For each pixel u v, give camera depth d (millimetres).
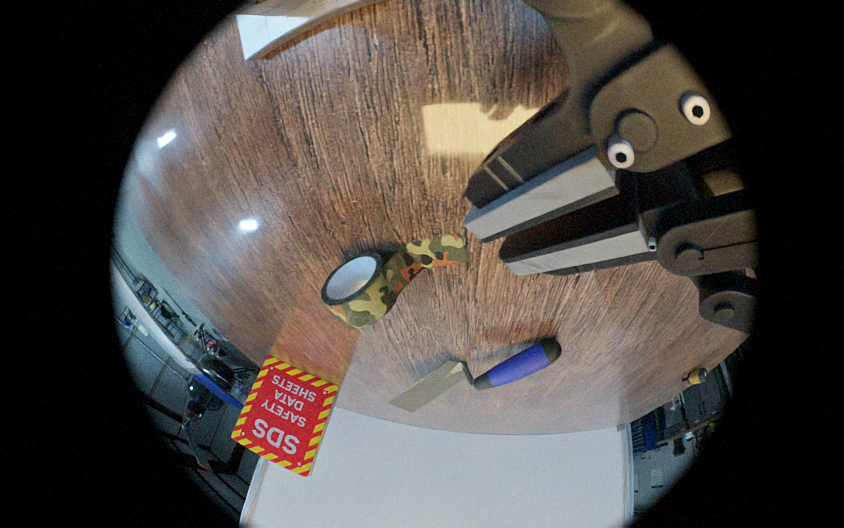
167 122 141
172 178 205
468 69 116
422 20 96
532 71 108
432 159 163
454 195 180
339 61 118
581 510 472
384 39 107
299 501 594
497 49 103
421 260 231
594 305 232
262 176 192
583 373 346
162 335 790
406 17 95
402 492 662
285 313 376
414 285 258
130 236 2587
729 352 259
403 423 888
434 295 263
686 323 223
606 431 692
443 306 273
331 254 249
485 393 454
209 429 8968
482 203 52
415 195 186
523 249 53
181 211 251
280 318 398
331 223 219
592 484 542
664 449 2148
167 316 5186
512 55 104
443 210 191
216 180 201
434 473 719
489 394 455
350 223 216
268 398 535
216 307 492
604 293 217
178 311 5127
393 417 823
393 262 213
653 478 2026
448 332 309
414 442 830
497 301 252
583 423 622
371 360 427
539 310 251
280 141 165
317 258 257
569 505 506
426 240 214
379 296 200
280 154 174
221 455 8216
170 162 185
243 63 111
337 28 100
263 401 523
